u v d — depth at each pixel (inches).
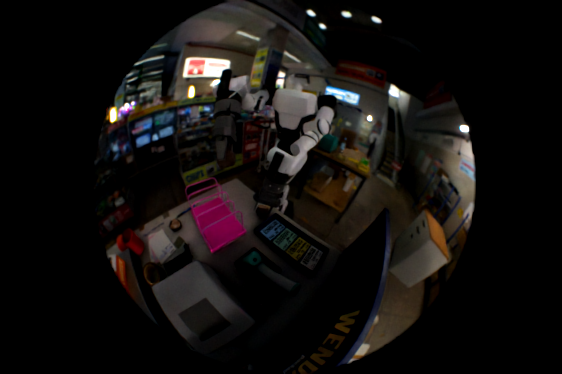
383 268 5.47
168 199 51.67
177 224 14.61
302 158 17.36
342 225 64.08
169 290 4.43
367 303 3.91
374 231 11.10
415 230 38.50
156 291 3.40
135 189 44.59
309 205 73.52
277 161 16.00
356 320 3.19
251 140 86.72
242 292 11.08
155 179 59.63
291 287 9.07
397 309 17.01
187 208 19.30
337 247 51.84
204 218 18.18
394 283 31.21
